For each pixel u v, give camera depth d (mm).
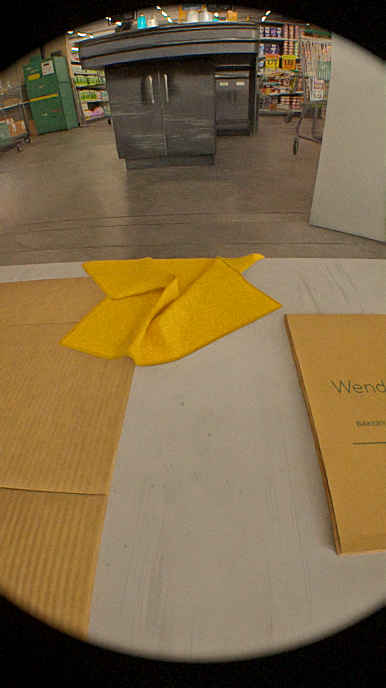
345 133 908
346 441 251
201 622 169
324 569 189
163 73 1668
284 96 6059
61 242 1172
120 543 209
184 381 327
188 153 2011
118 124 1889
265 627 163
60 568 189
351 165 959
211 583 188
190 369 340
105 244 1127
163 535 214
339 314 384
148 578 191
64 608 167
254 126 1742
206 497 235
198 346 367
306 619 164
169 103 1793
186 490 240
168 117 1853
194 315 414
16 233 1300
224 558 200
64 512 220
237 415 292
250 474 247
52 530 209
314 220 1160
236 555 201
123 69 1651
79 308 430
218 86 2978
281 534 210
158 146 1985
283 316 406
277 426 281
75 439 270
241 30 1285
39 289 477
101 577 191
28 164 2891
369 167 929
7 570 183
